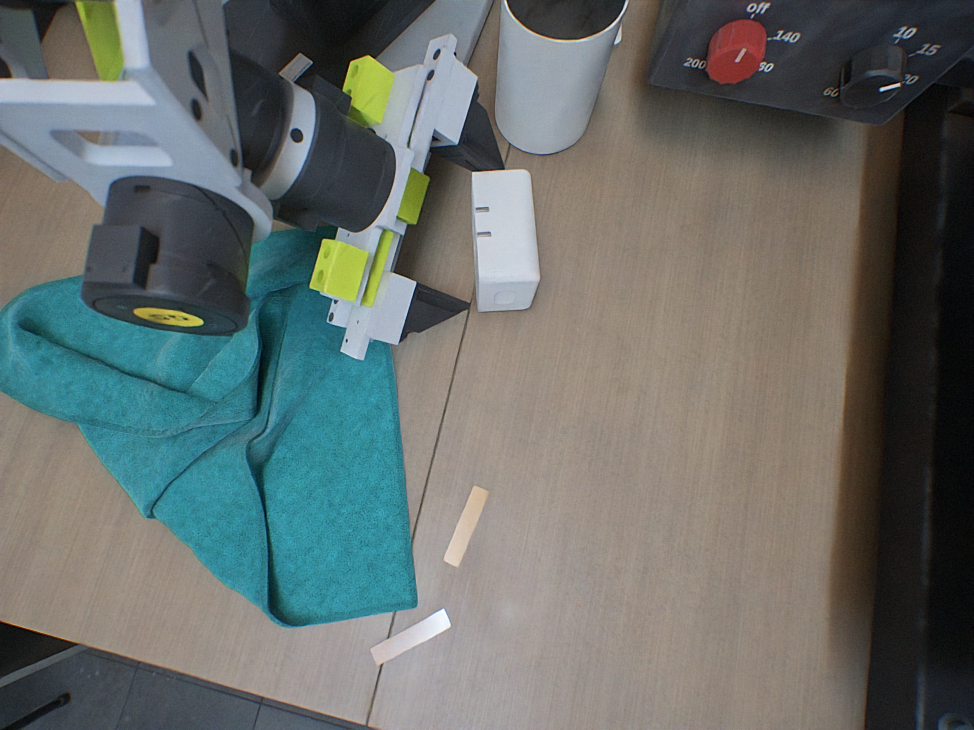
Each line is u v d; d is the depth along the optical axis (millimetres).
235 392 338
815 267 388
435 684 331
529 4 358
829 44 280
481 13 420
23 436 372
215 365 367
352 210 273
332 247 273
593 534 349
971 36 259
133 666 1129
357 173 261
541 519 352
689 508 351
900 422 346
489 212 329
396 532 350
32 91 156
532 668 332
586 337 379
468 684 331
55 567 352
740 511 350
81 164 188
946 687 289
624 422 365
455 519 353
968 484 313
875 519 347
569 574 344
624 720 324
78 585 349
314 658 336
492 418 368
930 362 333
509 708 327
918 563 308
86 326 387
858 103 291
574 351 377
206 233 200
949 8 249
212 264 202
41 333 384
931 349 334
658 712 325
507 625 338
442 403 371
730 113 418
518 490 357
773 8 269
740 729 322
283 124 242
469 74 300
